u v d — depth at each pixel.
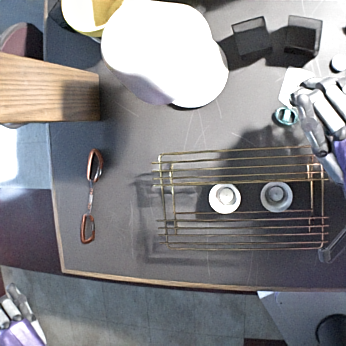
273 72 0.806
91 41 0.923
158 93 0.580
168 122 0.896
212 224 0.903
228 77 0.838
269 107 0.822
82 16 0.787
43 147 2.087
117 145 0.944
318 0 0.748
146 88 0.567
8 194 2.226
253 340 1.890
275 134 0.827
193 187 0.902
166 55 0.516
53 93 0.726
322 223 0.729
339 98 0.547
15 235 2.262
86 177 0.986
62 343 2.303
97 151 0.953
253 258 0.885
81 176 0.990
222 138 0.864
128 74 0.531
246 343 1.905
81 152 0.979
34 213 2.182
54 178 1.018
